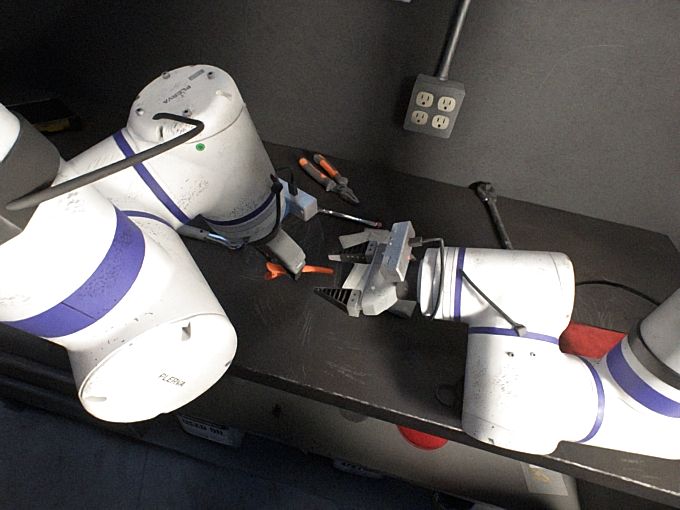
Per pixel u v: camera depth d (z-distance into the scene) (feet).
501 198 2.953
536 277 1.359
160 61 2.969
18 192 0.484
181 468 3.930
